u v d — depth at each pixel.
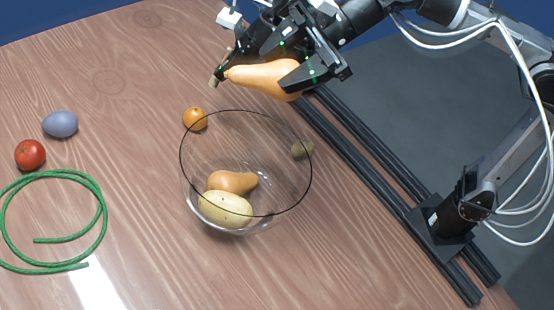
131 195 0.882
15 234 0.826
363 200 0.908
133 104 1.007
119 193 0.883
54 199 0.869
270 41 0.636
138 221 0.854
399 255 0.846
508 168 0.634
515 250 1.796
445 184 1.960
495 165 0.650
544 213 1.920
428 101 2.254
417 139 2.095
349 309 0.784
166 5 1.216
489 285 0.807
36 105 0.993
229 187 0.813
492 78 2.444
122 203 0.872
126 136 0.957
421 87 2.310
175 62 1.088
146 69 1.069
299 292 0.797
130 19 1.172
